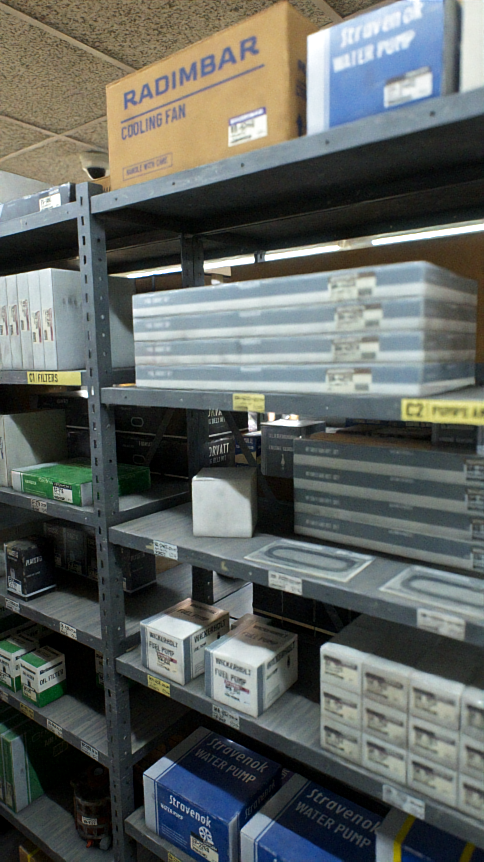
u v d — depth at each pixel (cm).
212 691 111.0
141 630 122.2
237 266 132.6
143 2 139.7
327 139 81.6
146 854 152.5
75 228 140.1
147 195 104.2
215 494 113.4
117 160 109.8
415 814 86.1
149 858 151.2
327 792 121.8
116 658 126.9
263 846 109.0
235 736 150.2
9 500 146.2
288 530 118.3
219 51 92.2
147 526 123.1
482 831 80.1
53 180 279.7
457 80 76.7
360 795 128.5
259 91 88.5
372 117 77.3
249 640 113.5
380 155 92.0
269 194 113.4
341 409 85.5
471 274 101.9
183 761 131.8
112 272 200.9
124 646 129.3
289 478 132.8
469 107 69.9
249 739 147.2
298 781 125.1
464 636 78.2
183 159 99.5
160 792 125.6
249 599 155.7
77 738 140.3
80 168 261.6
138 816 133.2
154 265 188.2
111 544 124.3
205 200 116.9
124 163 108.7
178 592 154.0
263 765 130.0
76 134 221.8
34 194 127.4
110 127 110.0
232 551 106.5
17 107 196.4
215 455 158.7
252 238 156.0
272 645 111.4
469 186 100.3
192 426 145.1
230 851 115.6
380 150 89.7
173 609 128.0
